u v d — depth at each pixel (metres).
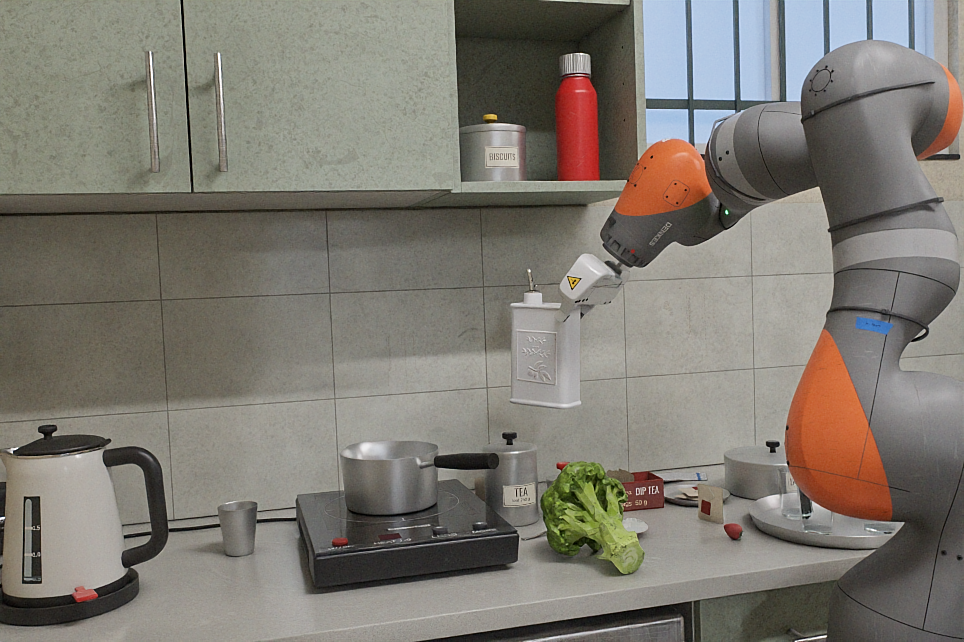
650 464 1.872
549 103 1.766
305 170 1.360
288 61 1.346
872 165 1.013
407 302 1.718
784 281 1.938
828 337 1.027
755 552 1.316
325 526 1.323
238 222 1.628
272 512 1.653
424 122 1.406
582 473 1.292
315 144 1.363
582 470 1.292
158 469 1.215
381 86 1.385
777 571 1.244
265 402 1.656
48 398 1.556
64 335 1.559
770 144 1.192
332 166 1.371
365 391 1.704
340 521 1.348
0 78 1.244
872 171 1.014
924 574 0.963
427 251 1.724
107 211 1.568
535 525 1.501
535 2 1.512
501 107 1.740
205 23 1.312
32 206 1.429
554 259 1.795
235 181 1.334
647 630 1.219
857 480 0.964
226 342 1.632
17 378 1.542
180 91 1.307
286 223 1.651
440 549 1.237
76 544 1.155
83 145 1.276
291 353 1.664
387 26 1.384
